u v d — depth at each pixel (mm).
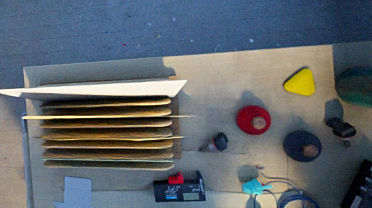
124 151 534
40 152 636
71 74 606
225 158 538
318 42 1249
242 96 525
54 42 1561
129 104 490
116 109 564
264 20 1297
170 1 1395
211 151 544
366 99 421
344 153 489
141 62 567
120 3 1457
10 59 1635
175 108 543
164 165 499
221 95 534
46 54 1577
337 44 483
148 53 1437
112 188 598
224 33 1342
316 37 1250
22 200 1672
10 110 1656
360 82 431
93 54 1509
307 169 505
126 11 1452
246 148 528
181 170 560
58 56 1560
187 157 556
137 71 570
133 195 587
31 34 1593
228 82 529
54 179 631
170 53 1410
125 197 592
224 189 542
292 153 495
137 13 1439
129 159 493
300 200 510
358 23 1209
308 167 504
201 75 540
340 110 487
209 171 547
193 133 550
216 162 543
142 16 1433
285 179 515
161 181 564
